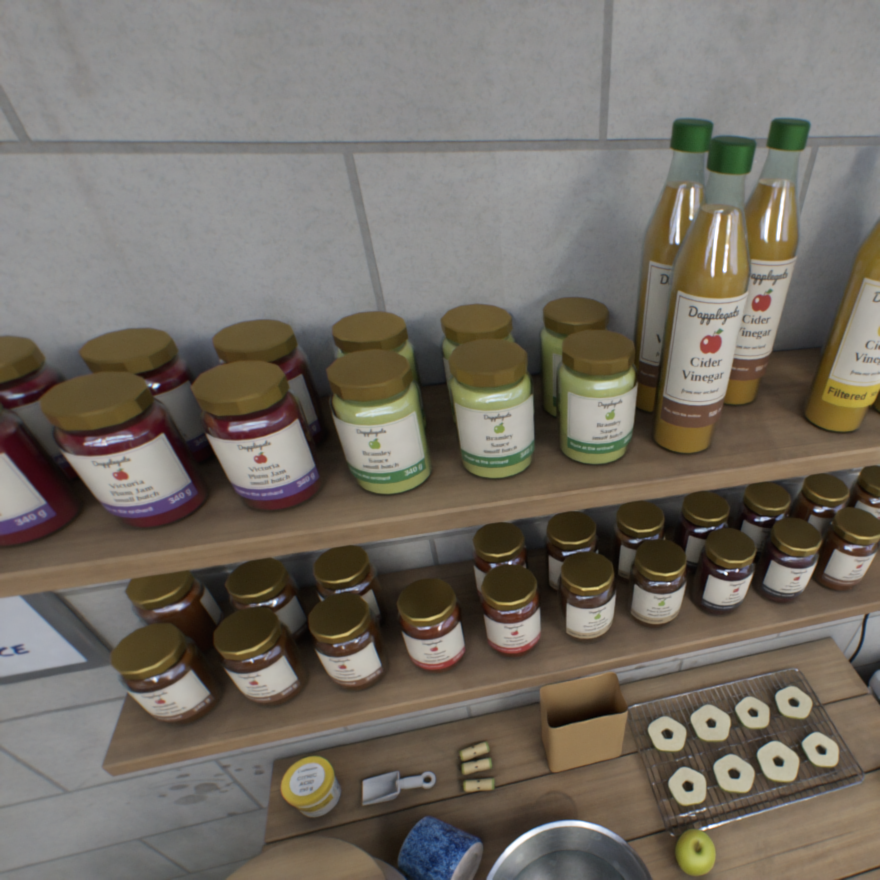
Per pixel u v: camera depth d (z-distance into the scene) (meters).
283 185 0.483
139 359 0.449
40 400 0.399
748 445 0.574
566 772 1.064
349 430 0.451
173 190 0.467
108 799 1.012
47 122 0.423
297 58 0.433
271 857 0.659
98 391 0.409
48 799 0.967
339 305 0.558
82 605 0.718
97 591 0.710
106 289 0.500
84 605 0.719
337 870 0.652
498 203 0.534
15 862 1.069
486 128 0.493
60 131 0.428
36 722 0.837
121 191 0.459
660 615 0.732
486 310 0.533
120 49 0.407
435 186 0.512
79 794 0.980
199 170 0.462
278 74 0.436
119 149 0.442
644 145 0.533
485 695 0.699
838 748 1.117
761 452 0.566
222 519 0.470
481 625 0.752
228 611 0.753
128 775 0.980
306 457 0.468
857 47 0.526
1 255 0.467
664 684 1.207
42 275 0.483
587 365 0.471
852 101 0.555
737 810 1.008
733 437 0.583
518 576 0.675
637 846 0.977
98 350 0.452
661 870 0.951
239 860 1.305
